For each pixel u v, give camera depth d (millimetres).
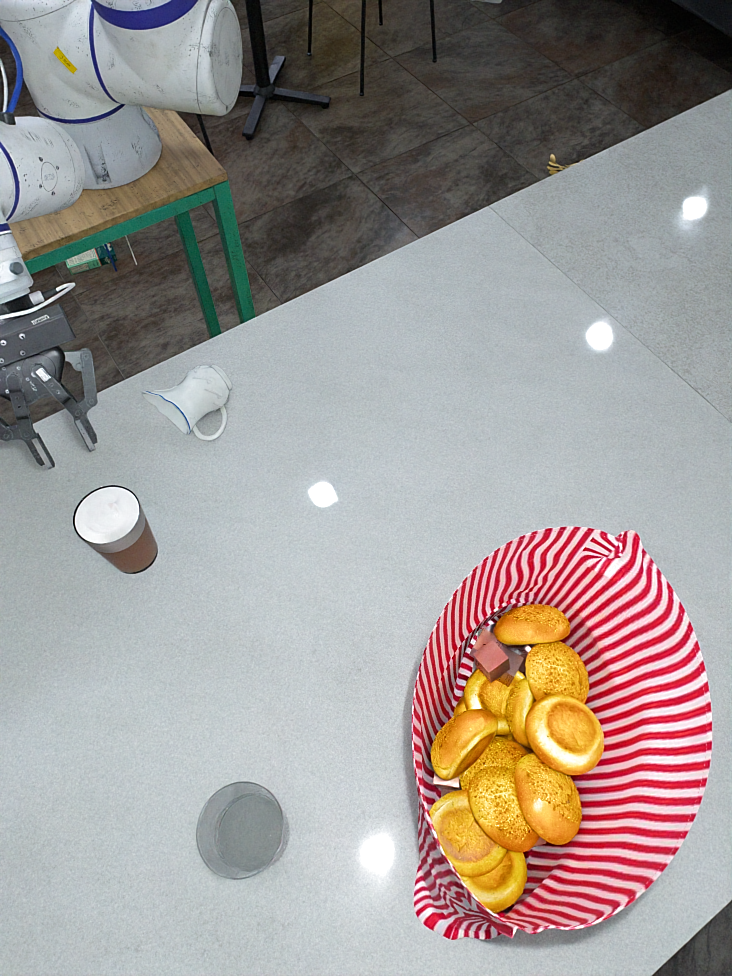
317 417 982
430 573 865
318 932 679
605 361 1031
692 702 518
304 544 885
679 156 1268
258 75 2909
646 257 1139
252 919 684
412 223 2638
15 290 653
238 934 678
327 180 2764
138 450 956
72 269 2485
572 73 3125
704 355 1036
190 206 1210
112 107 1095
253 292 2463
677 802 492
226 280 2492
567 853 610
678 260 1135
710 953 1495
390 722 776
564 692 657
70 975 662
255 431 971
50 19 960
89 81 1021
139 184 1182
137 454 953
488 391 1004
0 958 669
